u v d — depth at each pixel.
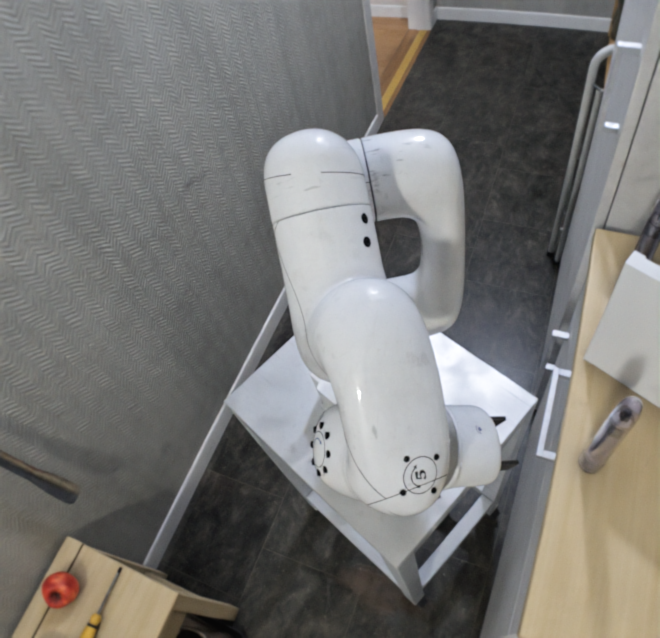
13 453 0.943
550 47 2.615
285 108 1.610
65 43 0.851
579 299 0.913
